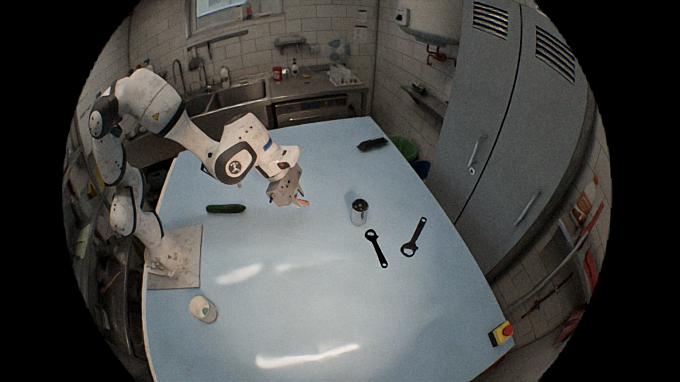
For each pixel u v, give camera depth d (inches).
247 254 30.32
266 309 24.90
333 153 46.74
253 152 20.46
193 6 49.63
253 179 41.21
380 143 47.52
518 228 23.88
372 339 22.54
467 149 32.18
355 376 19.21
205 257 29.37
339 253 30.96
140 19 33.13
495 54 20.11
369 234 33.17
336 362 20.53
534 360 16.58
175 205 36.24
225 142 19.09
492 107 24.61
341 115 74.99
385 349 21.53
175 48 55.96
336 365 20.26
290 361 20.37
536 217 20.41
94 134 8.84
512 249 26.05
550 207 21.52
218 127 64.20
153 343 17.50
